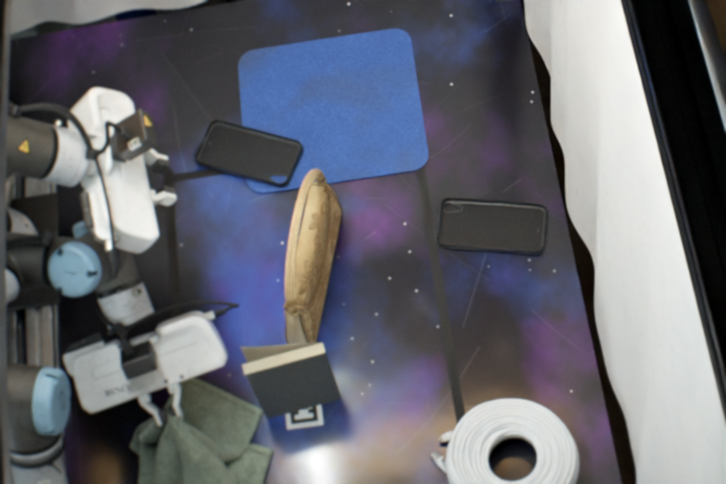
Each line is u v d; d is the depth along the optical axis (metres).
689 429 1.361
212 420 1.918
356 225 2.082
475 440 1.860
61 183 1.556
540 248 2.052
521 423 1.869
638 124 1.436
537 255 2.059
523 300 2.023
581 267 2.952
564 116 2.066
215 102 2.189
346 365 1.969
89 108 1.610
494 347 1.985
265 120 2.169
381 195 2.108
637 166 1.482
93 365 1.739
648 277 1.525
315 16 2.273
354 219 2.087
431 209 2.096
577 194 2.004
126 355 1.693
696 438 1.322
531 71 2.220
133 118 1.573
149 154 1.672
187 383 1.945
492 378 1.961
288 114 2.175
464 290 2.030
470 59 2.231
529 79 2.213
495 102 2.191
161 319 2.001
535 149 2.149
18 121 1.498
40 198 2.047
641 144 1.435
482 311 2.013
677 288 1.284
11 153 1.482
